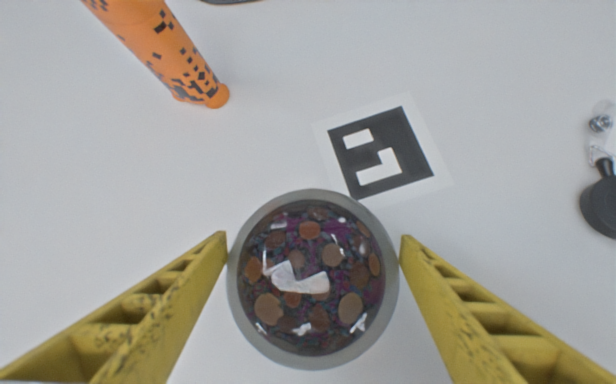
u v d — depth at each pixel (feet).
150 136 0.635
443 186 0.514
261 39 0.670
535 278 0.454
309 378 0.457
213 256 0.350
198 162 0.599
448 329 0.253
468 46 0.589
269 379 0.465
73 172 0.635
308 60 0.635
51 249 0.588
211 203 0.568
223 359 0.483
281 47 0.655
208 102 0.608
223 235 0.387
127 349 0.194
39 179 0.643
